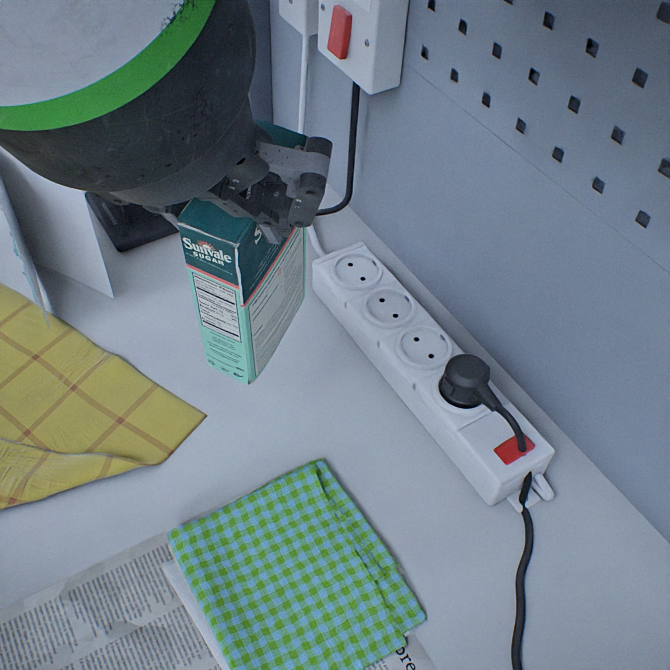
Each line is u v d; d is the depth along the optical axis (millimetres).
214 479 575
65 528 545
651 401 511
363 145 718
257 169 319
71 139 212
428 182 646
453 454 583
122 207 742
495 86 525
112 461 566
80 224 636
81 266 681
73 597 511
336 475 581
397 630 498
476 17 515
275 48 802
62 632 495
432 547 545
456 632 505
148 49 188
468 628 507
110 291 678
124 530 545
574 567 538
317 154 325
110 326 674
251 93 836
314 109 778
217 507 559
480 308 651
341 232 768
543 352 596
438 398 580
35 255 715
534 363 613
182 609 508
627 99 433
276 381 639
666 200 436
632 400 527
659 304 472
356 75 620
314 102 772
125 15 174
